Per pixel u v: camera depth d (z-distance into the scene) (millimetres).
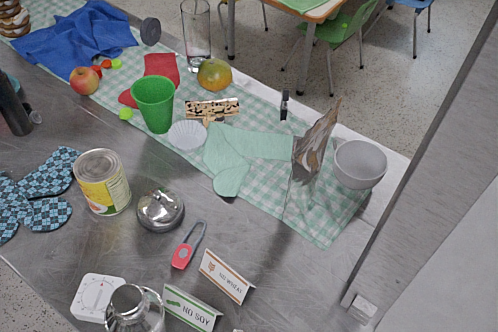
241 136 905
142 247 746
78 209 789
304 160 667
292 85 2403
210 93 988
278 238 765
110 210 772
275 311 685
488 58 307
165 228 755
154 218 740
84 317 651
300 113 963
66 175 814
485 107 332
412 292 624
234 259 737
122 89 985
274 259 740
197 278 714
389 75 2481
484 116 337
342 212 803
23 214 762
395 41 2683
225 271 683
